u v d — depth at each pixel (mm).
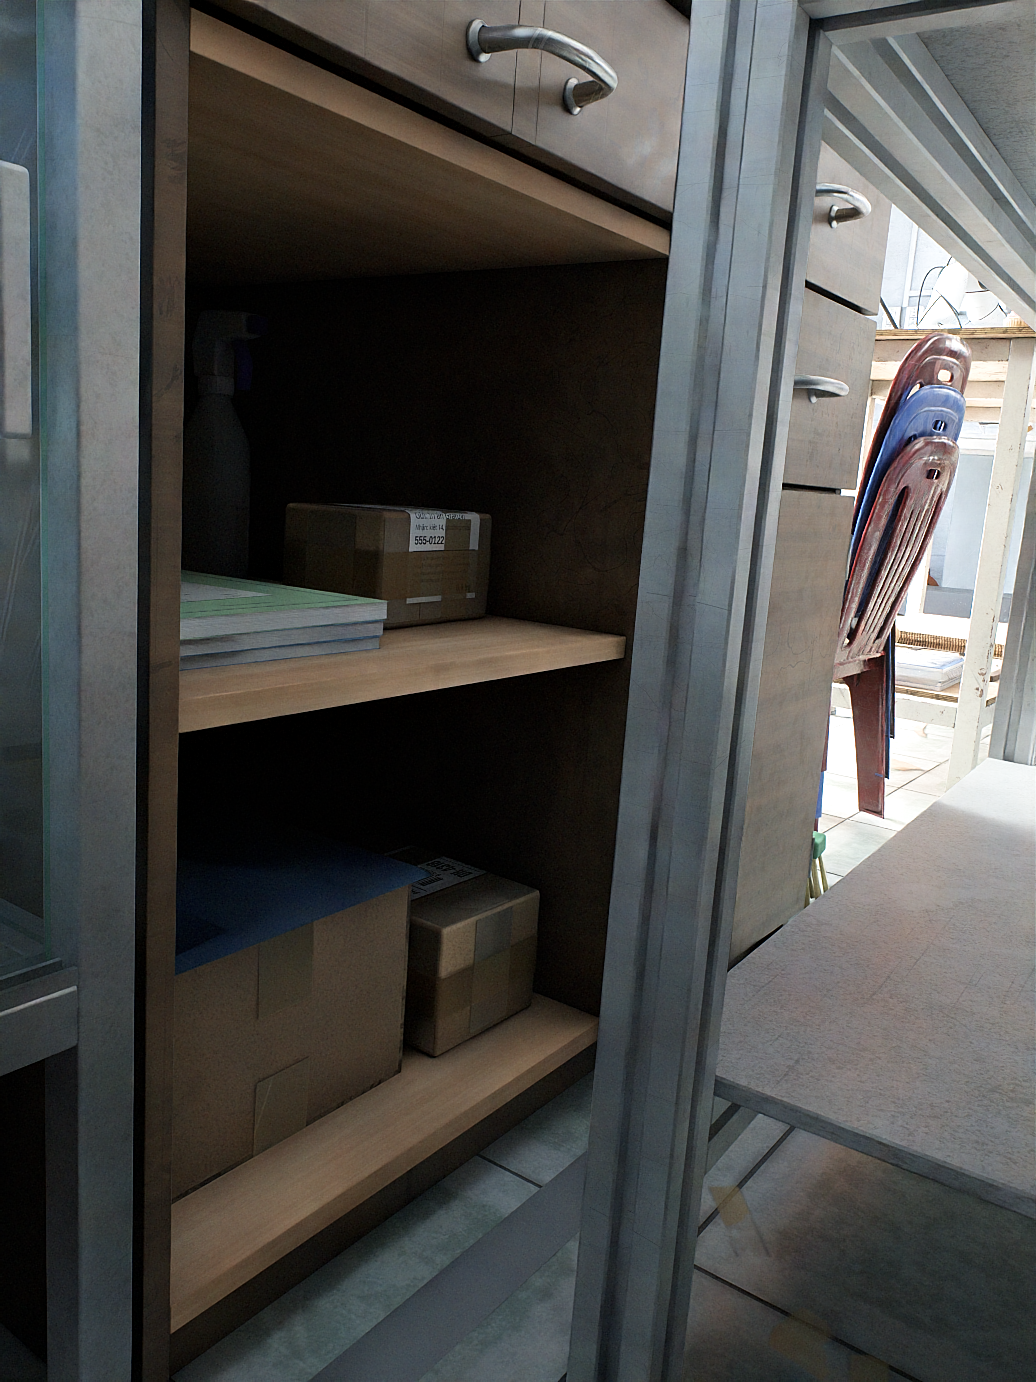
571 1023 956
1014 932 818
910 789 2158
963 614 4008
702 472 512
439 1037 881
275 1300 722
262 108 564
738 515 493
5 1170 663
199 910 741
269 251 944
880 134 606
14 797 611
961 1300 769
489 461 975
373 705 1090
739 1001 675
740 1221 836
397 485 1041
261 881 800
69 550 468
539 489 947
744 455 488
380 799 1098
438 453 1008
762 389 490
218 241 916
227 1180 716
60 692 484
